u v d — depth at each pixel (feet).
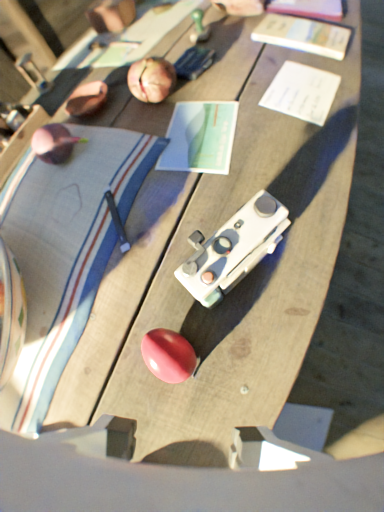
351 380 2.608
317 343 2.859
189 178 1.031
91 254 1.030
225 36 1.319
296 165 0.941
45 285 1.048
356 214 3.171
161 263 0.956
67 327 0.963
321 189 0.889
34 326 1.005
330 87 1.016
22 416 0.895
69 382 0.899
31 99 1.626
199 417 0.765
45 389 0.908
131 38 1.561
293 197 0.907
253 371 0.772
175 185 1.037
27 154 1.372
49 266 1.071
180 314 0.883
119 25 1.603
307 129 0.978
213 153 1.038
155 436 0.774
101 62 1.529
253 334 0.807
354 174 3.334
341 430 2.445
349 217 3.187
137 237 1.007
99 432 0.227
